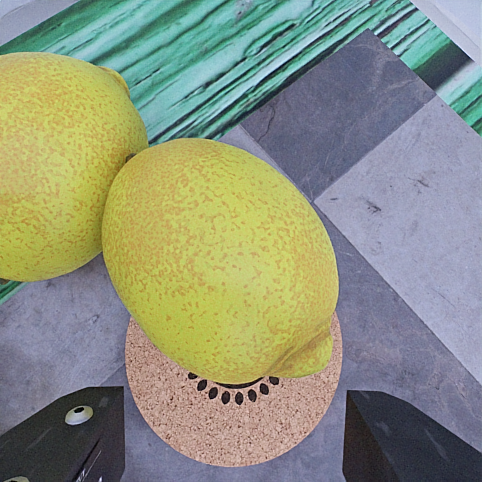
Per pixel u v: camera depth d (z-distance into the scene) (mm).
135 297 94
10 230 102
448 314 168
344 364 158
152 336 97
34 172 100
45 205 103
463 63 204
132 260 92
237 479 144
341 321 162
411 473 62
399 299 167
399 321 165
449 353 164
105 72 127
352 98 190
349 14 204
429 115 192
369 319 164
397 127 188
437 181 183
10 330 149
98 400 83
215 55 190
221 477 144
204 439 137
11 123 96
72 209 108
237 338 85
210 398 141
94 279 157
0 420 141
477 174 186
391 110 190
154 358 142
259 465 146
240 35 194
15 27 228
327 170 179
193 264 84
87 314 153
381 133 187
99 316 154
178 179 91
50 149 101
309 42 197
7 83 99
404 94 193
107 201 107
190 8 195
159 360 142
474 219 180
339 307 164
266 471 146
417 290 169
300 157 179
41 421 75
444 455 67
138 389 139
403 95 193
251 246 84
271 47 194
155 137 176
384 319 164
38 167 100
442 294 170
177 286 86
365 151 183
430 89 196
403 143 186
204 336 86
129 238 91
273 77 190
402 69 197
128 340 143
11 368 146
